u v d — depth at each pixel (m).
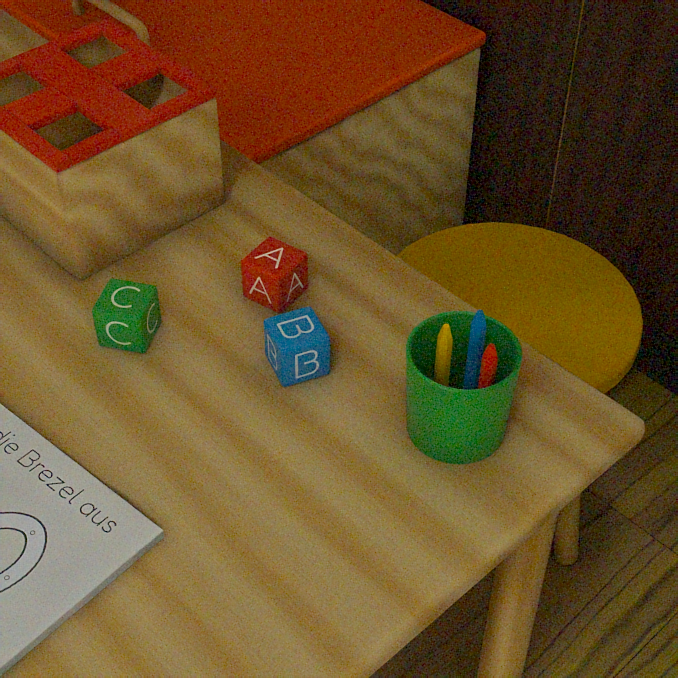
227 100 1.312
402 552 0.727
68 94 0.895
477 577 0.724
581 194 1.460
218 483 0.766
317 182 1.347
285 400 0.819
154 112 0.878
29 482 0.756
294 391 0.826
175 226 0.952
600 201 1.441
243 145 1.249
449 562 0.722
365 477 0.770
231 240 0.946
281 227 0.958
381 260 0.929
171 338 0.864
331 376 0.836
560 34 1.357
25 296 0.897
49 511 0.739
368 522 0.744
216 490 0.762
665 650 1.239
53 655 0.674
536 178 1.506
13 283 0.907
